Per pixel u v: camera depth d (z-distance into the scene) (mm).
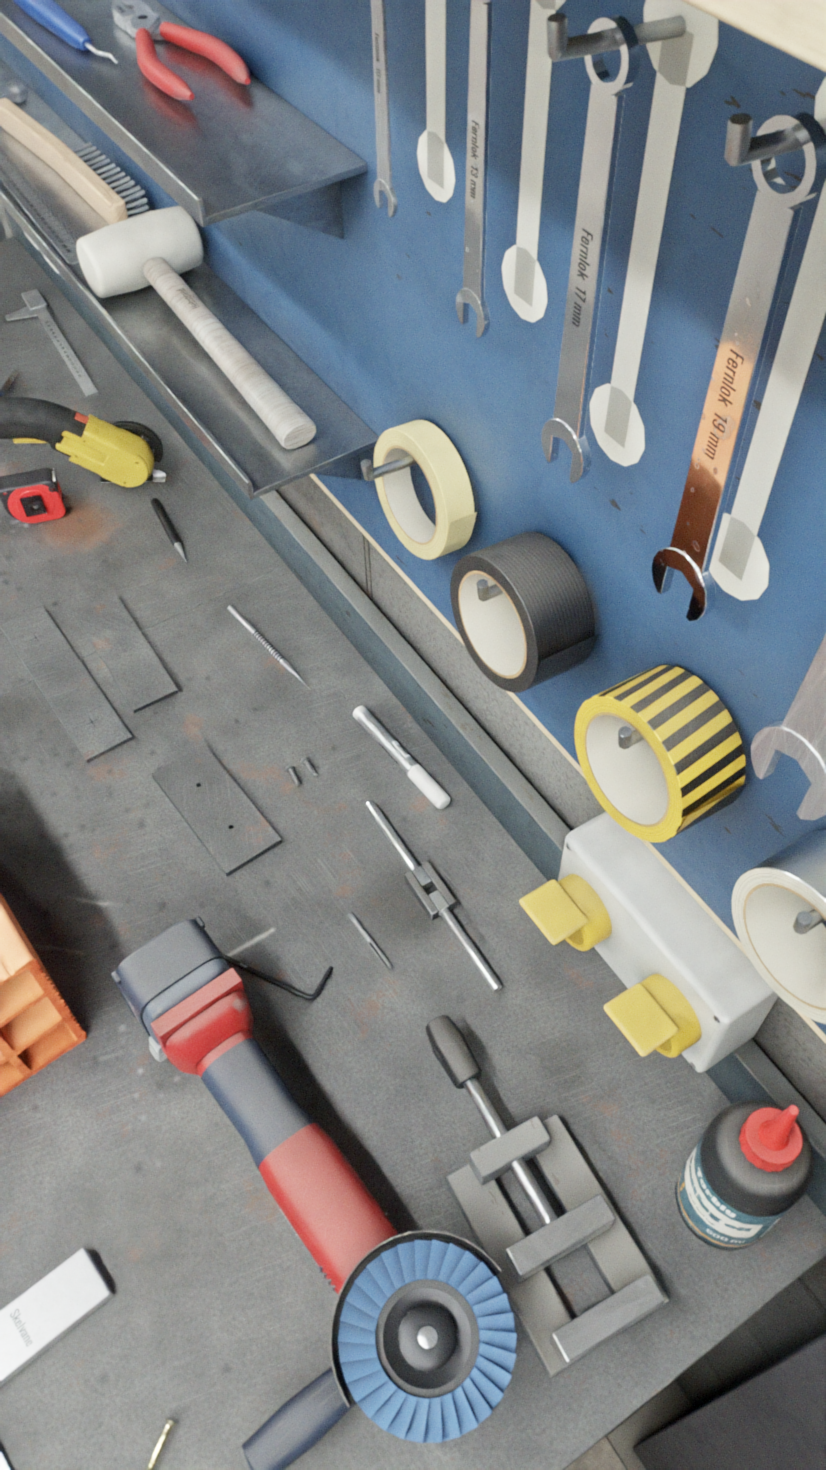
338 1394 739
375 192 651
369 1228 780
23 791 1082
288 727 1122
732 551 580
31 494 1274
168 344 976
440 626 1022
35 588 1247
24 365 1498
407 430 793
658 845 802
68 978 964
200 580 1249
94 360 1501
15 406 1235
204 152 730
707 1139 750
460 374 738
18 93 1245
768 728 550
